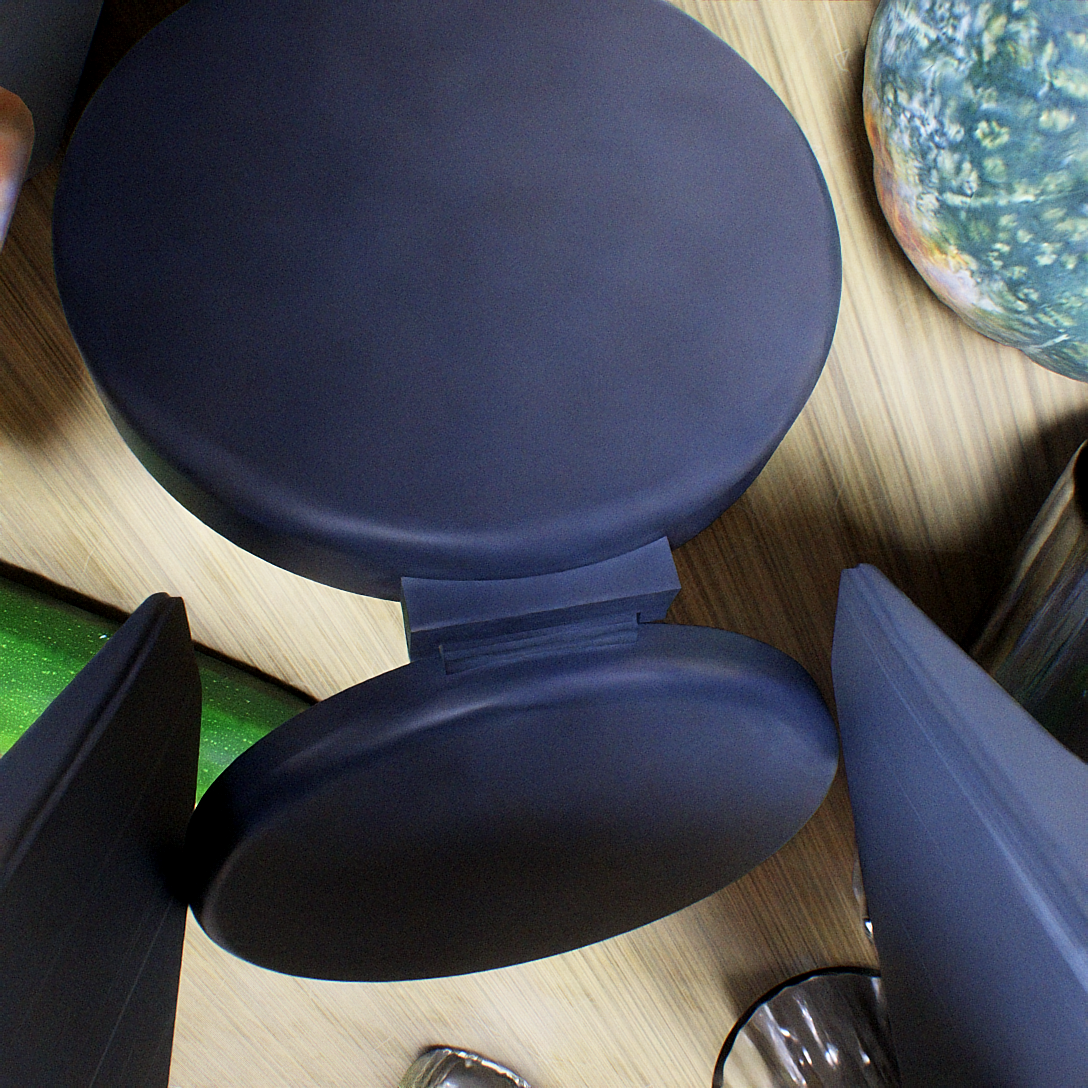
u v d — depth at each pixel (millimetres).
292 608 282
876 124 122
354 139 85
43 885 71
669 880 113
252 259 79
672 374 79
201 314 76
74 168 81
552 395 77
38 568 319
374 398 75
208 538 278
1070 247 108
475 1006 390
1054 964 65
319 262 79
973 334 168
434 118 86
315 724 81
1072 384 167
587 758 86
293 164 83
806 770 99
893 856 89
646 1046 358
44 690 286
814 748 95
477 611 74
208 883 89
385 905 100
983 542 191
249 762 84
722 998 320
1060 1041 65
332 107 86
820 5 148
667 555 77
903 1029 89
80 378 258
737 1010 321
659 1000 336
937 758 79
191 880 90
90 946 77
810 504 200
